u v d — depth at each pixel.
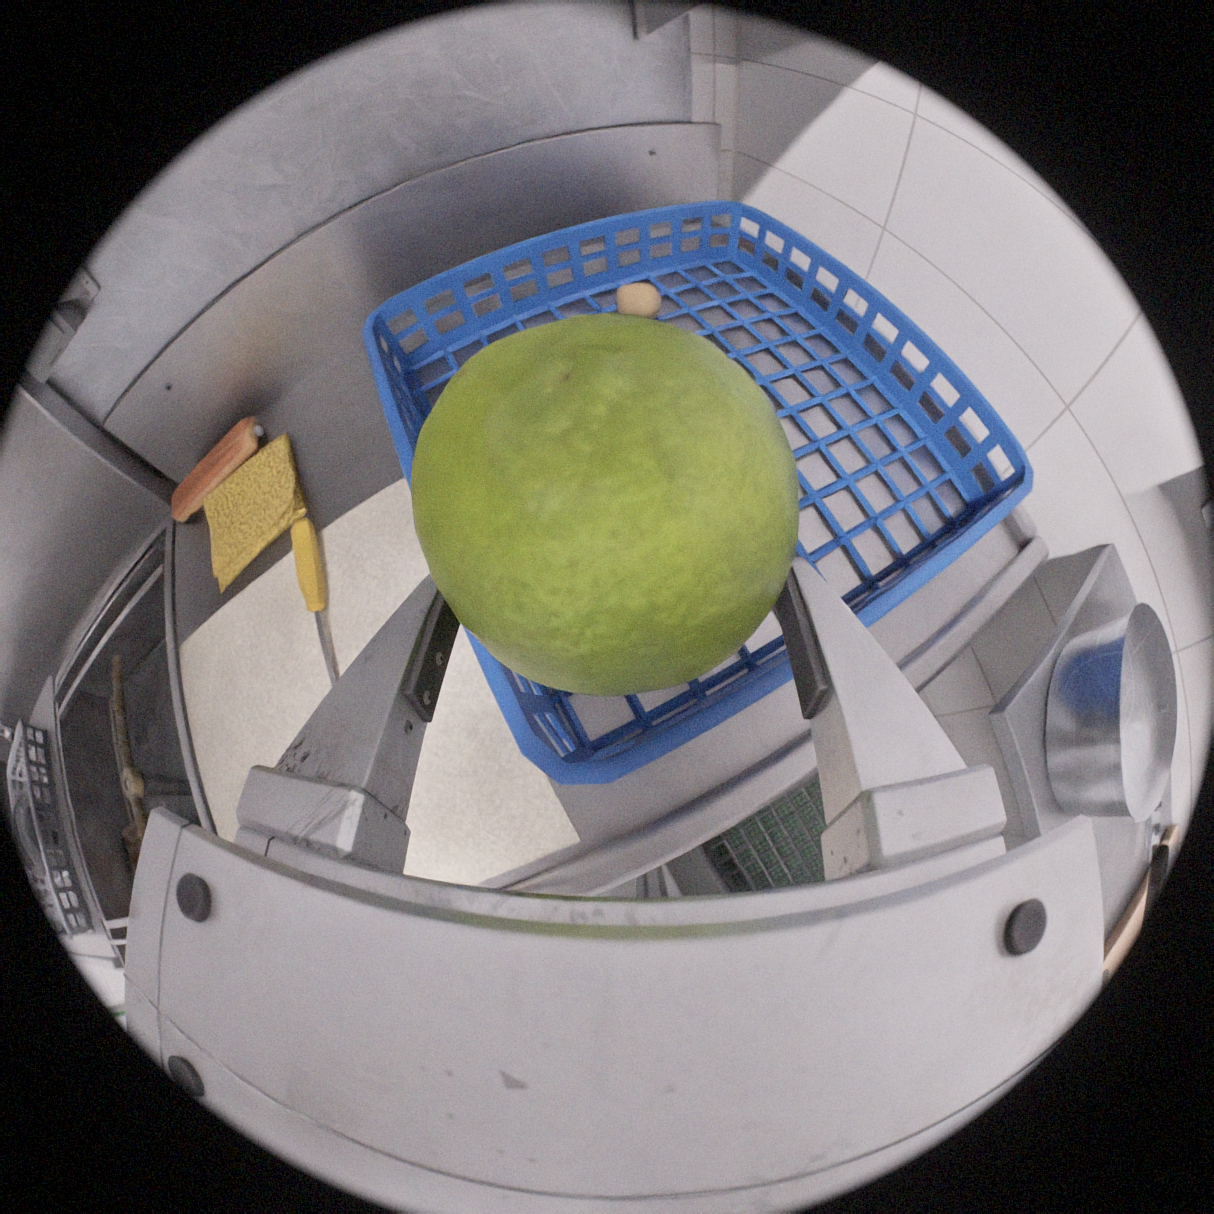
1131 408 0.143
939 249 0.268
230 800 0.336
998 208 0.149
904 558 0.343
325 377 0.477
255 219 0.240
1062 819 0.183
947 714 0.687
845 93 0.163
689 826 0.293
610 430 0.052
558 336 0.057
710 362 0.057
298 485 0.424
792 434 0.393
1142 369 0.102
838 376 0.402
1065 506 0.298
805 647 0.075
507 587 0.057
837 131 0.234
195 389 0.369
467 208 0.378
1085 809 0.155
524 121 0.287
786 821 1.062
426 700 0.080
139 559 0.454
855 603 0.341
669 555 0.054
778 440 0.062
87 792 0.418
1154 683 0.116
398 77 0.155
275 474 0.421
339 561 0.391
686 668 0.070
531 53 0.178
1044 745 0.204
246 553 0.401
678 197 0.462
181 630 0.398
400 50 0.113
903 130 0.159
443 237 0.404
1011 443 0.273
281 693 0.361
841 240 0.390
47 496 0.234
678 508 0.052
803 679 0.076
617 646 0.061
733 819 0.292
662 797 0.320
